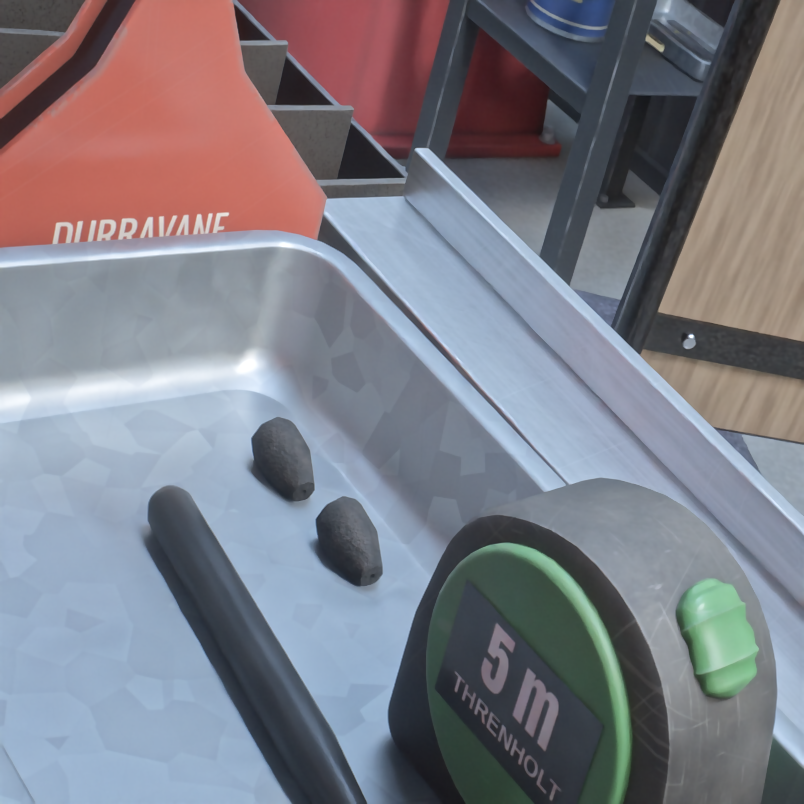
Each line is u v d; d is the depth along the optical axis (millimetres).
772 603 421
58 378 391
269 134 443
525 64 2374
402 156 2719
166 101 416
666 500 317
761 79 1159
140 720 318
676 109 2966
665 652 286
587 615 290
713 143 1148
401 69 2703
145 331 405
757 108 1171
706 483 447
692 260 1230
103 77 401
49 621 331
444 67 2502
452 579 313
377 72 2673
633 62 2248
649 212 2896
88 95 400
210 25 415
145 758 310
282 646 348
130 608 342
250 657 330
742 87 1131
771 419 1330
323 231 514
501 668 305
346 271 425
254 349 429
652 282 1201
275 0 2817
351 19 2666
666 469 458
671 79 2441
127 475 378
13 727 306
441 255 517
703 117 1142
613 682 287
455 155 2795
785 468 2312
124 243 398
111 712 317
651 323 1224
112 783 303
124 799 301
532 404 462
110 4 410
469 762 314
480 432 388
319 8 2728
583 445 453
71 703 315
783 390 1317
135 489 374
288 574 368
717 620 292
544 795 300
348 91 2666
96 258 390
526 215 2709
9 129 403
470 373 464
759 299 1263
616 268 2660
